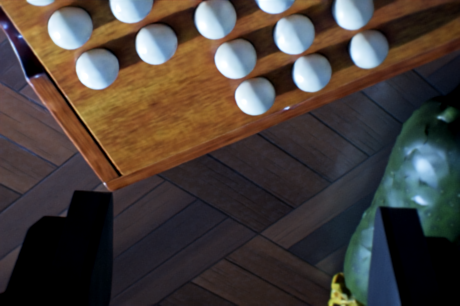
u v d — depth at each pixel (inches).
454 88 21.99
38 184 21.64
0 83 19.65
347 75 19.08
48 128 20.64
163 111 18.84
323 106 21.63
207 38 17.88
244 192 22.99
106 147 19.19
